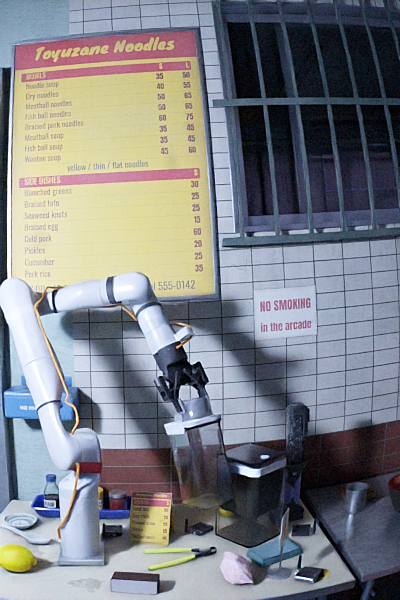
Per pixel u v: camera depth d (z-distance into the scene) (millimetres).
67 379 1485
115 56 1639
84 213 1563
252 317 1457
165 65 1613
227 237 1505
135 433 1438
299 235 1440
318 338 1420
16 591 831
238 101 1528
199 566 933
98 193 1568
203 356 1455
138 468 1417
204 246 1504
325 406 1380
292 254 1473
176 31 1628
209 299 1481
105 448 1440
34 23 1703
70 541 991
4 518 1198
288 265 1469
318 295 1442
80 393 1478
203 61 1606
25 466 1456
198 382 1158
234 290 1477
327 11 1616
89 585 872
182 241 1514
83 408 1469
